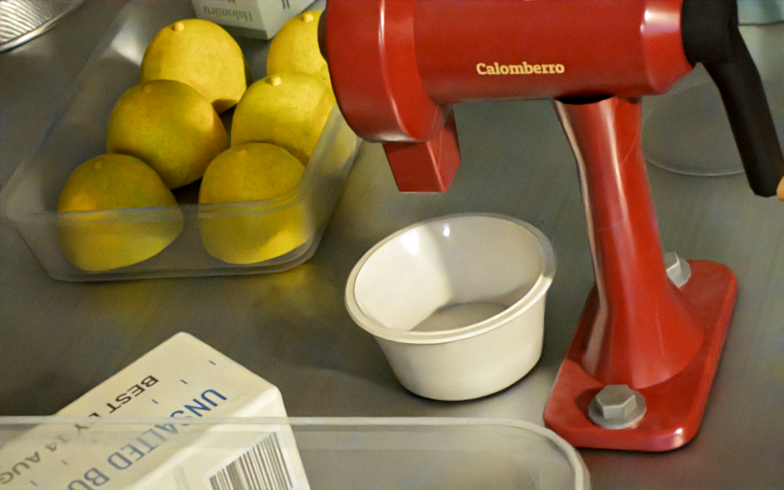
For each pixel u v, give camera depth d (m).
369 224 0.884
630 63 0.653
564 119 0.684
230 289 0.866
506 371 0.758
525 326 0.751
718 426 0.721
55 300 0.889
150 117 0.929
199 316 0.853
